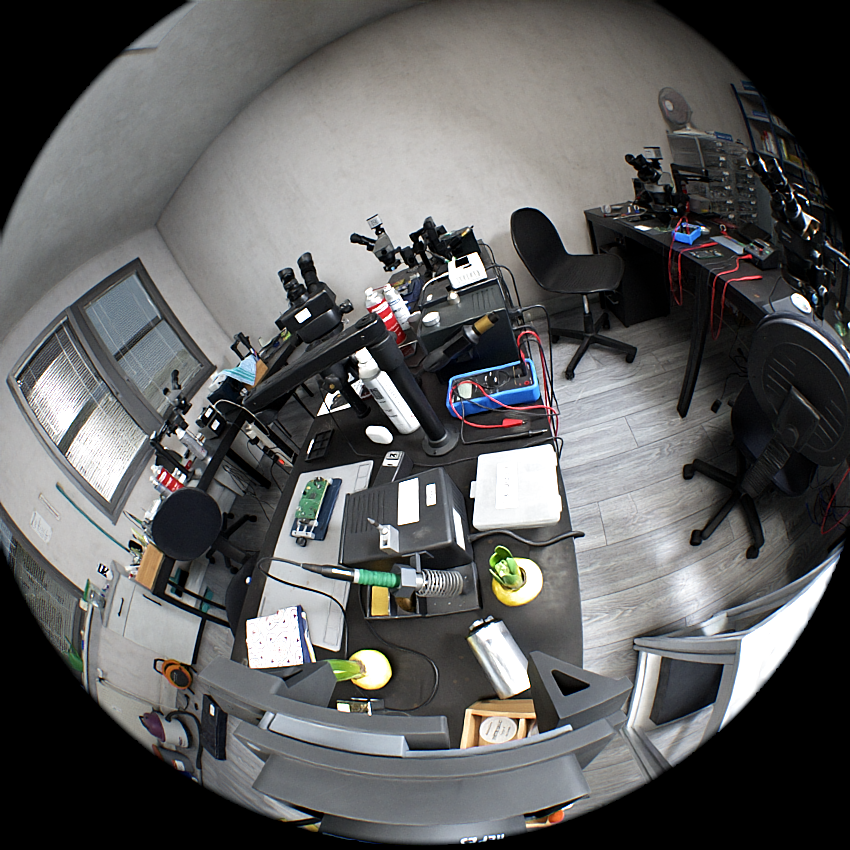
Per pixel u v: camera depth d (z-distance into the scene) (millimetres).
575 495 994
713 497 616
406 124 1225
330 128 1237
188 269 1947
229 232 1735
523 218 1251
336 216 1683
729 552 430
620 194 1287
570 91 872
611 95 784
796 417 147
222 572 1446
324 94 1047
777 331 178
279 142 1273
